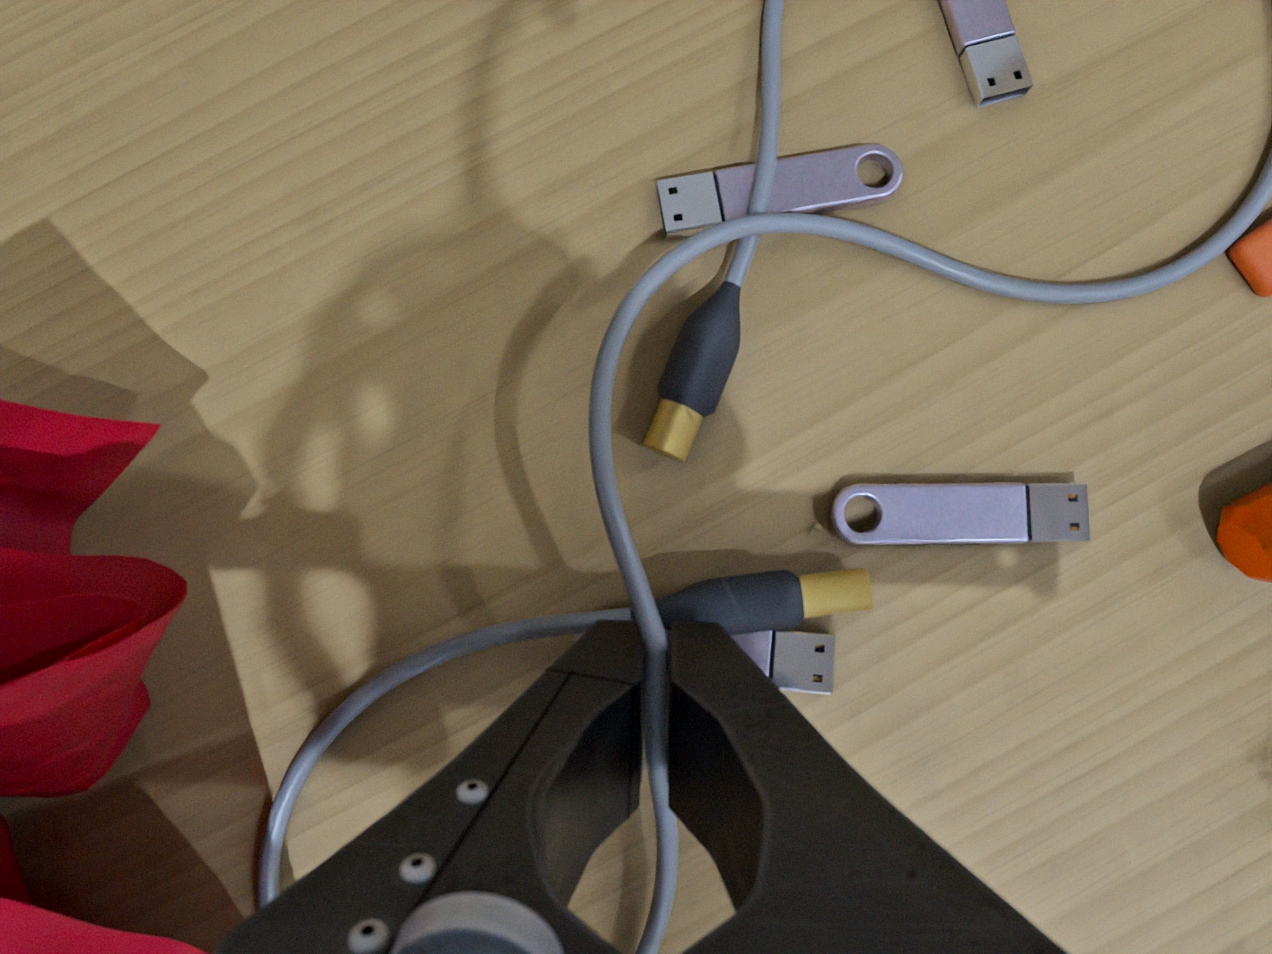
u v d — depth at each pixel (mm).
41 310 179
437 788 106
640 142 181
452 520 173
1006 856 165
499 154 181
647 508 173
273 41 184
